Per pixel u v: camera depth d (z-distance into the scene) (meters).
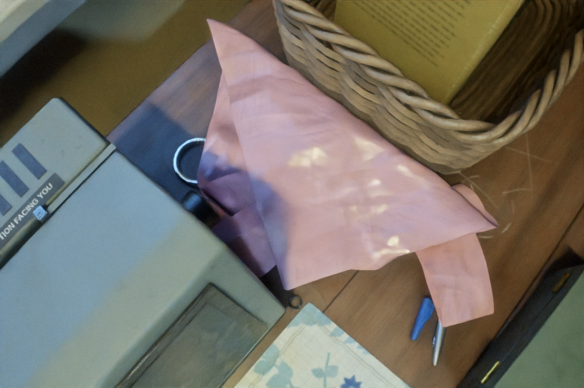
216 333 0.304
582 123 0.487
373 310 0.430
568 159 0.475
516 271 0.442
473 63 0.348
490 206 0.459
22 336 0.249
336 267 0.426
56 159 0.303
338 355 0.417
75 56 0.551
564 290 0.379
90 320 0.243
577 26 0.454
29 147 0.304
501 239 0.451
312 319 0.425
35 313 0.255
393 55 0.414
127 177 0.288
